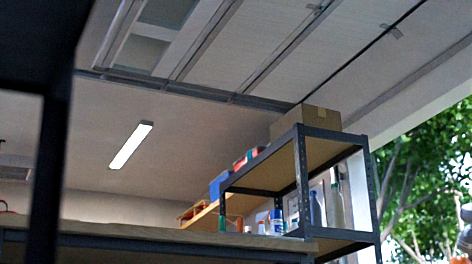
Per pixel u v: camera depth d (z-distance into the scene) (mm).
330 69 4282
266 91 4565
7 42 691
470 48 3560
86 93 5074
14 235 1919
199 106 5345
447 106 4087
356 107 4407
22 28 666
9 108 5297
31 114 5416
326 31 3838
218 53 4051
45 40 689
